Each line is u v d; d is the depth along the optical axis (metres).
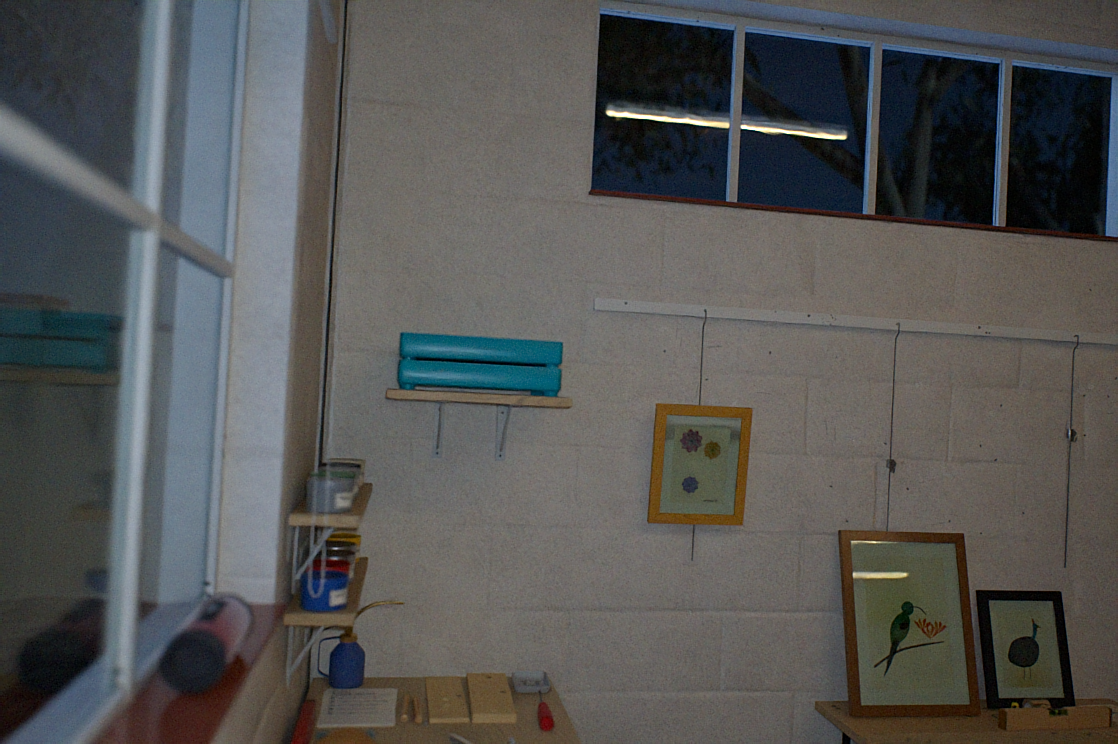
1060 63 2.517
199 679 1.034
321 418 2.050
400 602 2.028
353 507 1.637
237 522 1.460
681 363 2.219
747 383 2.247
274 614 1.397
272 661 1.453
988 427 2.361
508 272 2.149
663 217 2.217
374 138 2.096
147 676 1.073
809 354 2.276
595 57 2.195
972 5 2.362
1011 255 2.376
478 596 2.128
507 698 1.911
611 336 2.188
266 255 1.472
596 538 2.177
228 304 1.439
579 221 2.178
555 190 2.171
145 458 1.012
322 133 1.757
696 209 2.233
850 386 2.295
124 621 0.995
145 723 0.940
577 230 2.177
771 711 2.247
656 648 2.202
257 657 1.184
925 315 2.333
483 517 2.131
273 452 1.471
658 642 2.203
